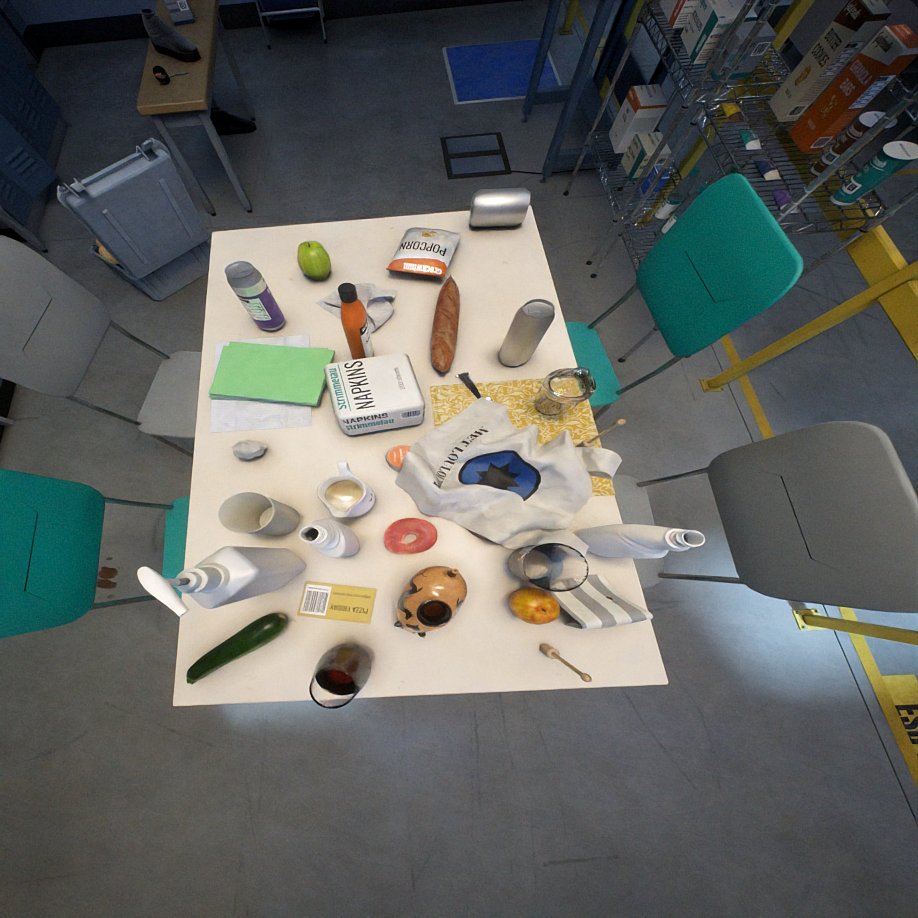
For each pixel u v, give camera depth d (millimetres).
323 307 624
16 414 1458
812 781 986
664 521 1213
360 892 959
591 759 1024
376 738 1063
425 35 2113
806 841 948
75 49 2240
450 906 942
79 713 1120
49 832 1031
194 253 1522
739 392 1341
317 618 473
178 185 1209
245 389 560
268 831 1008
